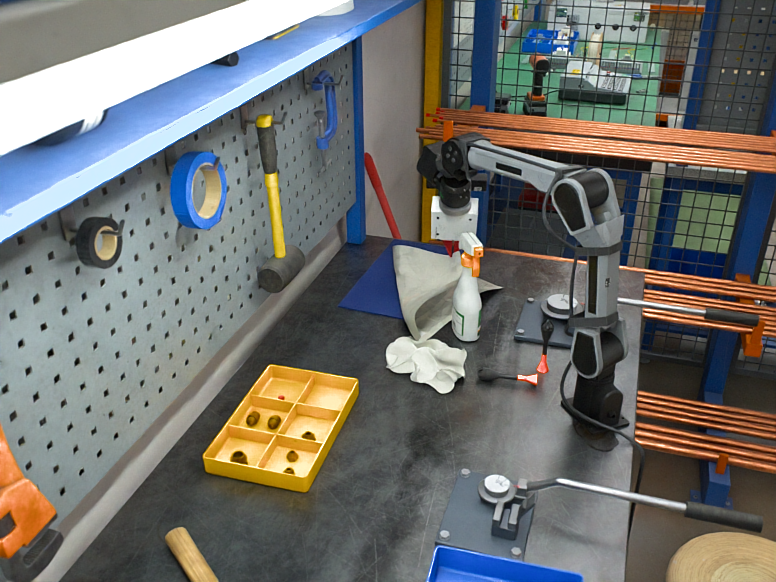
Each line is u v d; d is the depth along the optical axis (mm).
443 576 1066
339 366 1513
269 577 1070
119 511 1179
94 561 1095
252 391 1393
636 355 1545
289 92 1467
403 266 1726
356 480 1236
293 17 579
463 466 1264
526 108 2950
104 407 1053
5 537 814
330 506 1187
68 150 678
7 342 862
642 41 4131
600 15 4134
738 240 2357
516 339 1597
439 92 2563
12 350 871
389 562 1093
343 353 1553
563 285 1798
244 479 1231
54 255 914
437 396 1429
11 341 868
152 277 1117
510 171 1330
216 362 1460
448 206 1500
